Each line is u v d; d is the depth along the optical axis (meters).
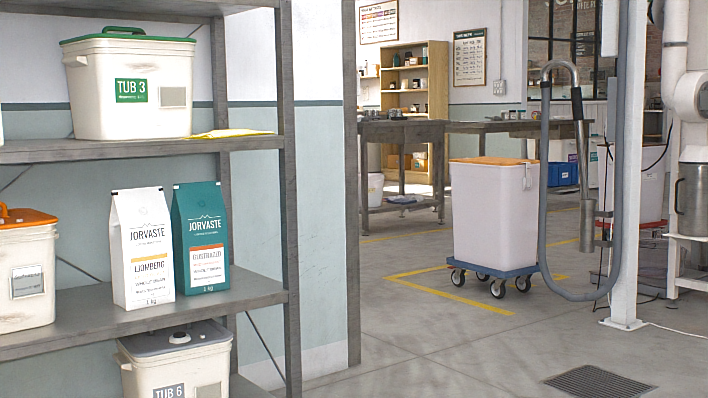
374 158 9.889
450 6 8.897
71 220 2.056
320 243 2.596
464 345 2.972
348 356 2.724
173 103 1.823
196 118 2.258
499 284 3.643
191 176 2.267
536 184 3.635
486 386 2.534
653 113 11.288
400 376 2.642
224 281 1.997
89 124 1.789
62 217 2.040
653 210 4.976
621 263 3.163
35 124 1.973
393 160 9.621
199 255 1.943
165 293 1.867
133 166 2.151
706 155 3.072
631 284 3.168
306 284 2.576
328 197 2.598
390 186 8.961
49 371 2.059
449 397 2.444
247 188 2.393
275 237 2.478
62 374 2.082
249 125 2.375
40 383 2.047
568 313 3.401
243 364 2.449
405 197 6.166
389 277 4.177
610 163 4.881
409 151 9.765
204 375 1.937
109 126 1.727
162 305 1.854
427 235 5.517
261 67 2.381
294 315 2.006
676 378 2.579
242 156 2.370
